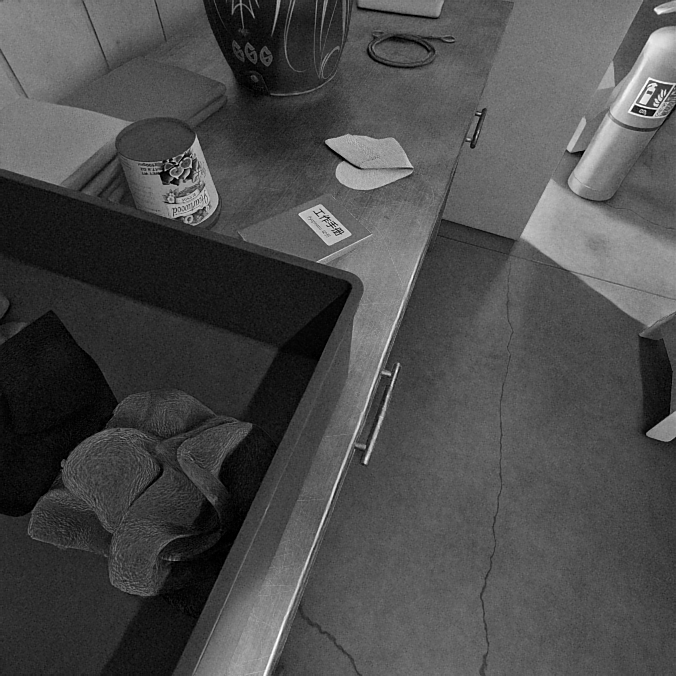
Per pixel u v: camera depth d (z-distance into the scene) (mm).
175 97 700
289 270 355
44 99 715
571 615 1043
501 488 1207
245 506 343
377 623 1023
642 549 1129
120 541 302
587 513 1176
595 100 2198
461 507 1175
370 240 574
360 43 902
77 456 319
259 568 311
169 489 331
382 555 1104
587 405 1357
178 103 690
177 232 369
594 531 1151
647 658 1000
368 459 507
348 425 430
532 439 1290
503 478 1222
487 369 1420
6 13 623
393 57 872
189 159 497
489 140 1483
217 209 572
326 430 427
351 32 931
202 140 694
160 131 514
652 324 1543
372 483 1205
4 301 481
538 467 1243
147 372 453
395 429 1295
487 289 1614
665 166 2079
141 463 332
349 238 561
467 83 821
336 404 443
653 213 1883
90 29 758
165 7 896
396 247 571
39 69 692
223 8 650
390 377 569
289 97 775
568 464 1250
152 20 875
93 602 338
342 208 593
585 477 1230
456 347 1465
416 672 974
